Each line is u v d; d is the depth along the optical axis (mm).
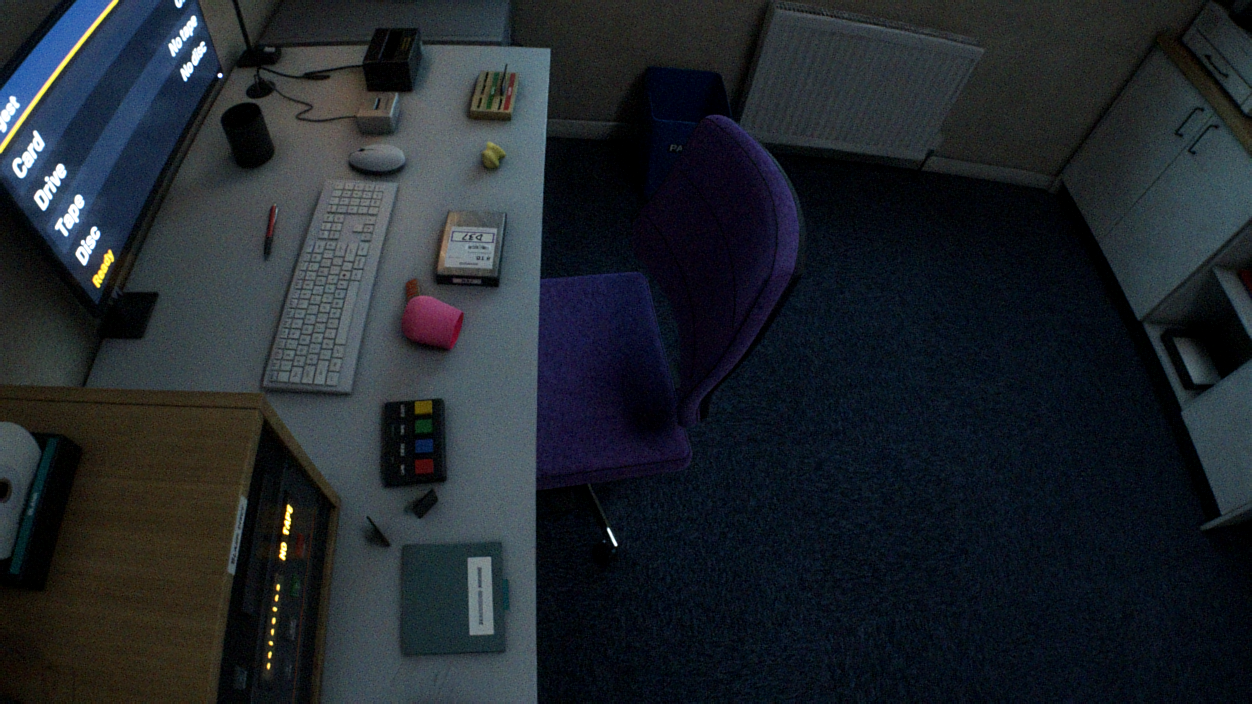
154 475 522
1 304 682
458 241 1063
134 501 506
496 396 953
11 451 439
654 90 2162
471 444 909
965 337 2116
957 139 2437
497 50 1409
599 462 1208
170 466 529
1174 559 1759
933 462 1842
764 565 1621
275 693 587
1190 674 1554
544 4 1900
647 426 1265
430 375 957
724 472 1745
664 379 1330
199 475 530
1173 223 1981
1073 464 1903
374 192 1112
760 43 1984
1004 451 1894
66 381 829
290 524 661
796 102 2154
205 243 1029
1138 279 2161
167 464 530
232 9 1266
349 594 775
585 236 2118
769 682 1466
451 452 898
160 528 499
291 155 1162
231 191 1097
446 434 911
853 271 2199
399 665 740
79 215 664
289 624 635
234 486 531
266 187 1112
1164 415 2071
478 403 943
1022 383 2048
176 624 461
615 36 2020
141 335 912
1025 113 2311
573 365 1321
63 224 634
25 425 521
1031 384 2051
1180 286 1979
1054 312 2253
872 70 2033
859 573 1637
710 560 1612
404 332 948
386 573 797
